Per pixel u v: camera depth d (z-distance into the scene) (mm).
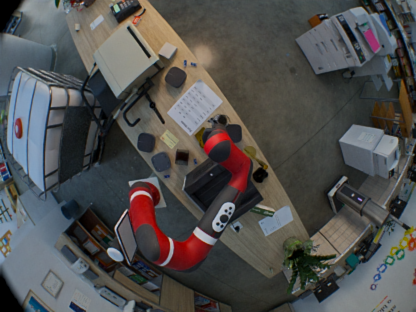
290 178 2289
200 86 949
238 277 2737
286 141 2139
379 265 2358
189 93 951
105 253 1633
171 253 405
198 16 1580
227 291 2858
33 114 571
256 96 1943
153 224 455
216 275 2631
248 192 947
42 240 951
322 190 2464
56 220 1448
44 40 1014
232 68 1821
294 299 3683
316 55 1638
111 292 1333
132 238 673
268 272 1475
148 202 577
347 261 1789
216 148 523
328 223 2552
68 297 733
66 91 787
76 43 684
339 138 2274
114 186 1956
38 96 557
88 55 749
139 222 458
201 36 1666
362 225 1907
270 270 1414
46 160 727
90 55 754
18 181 1480
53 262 921
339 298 2592
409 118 1361
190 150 1037
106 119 1626
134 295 1445
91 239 1556
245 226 1240
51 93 580
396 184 1734
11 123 477
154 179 1061
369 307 1459
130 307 1332
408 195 2682
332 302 2646
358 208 1658
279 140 2121
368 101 2216
